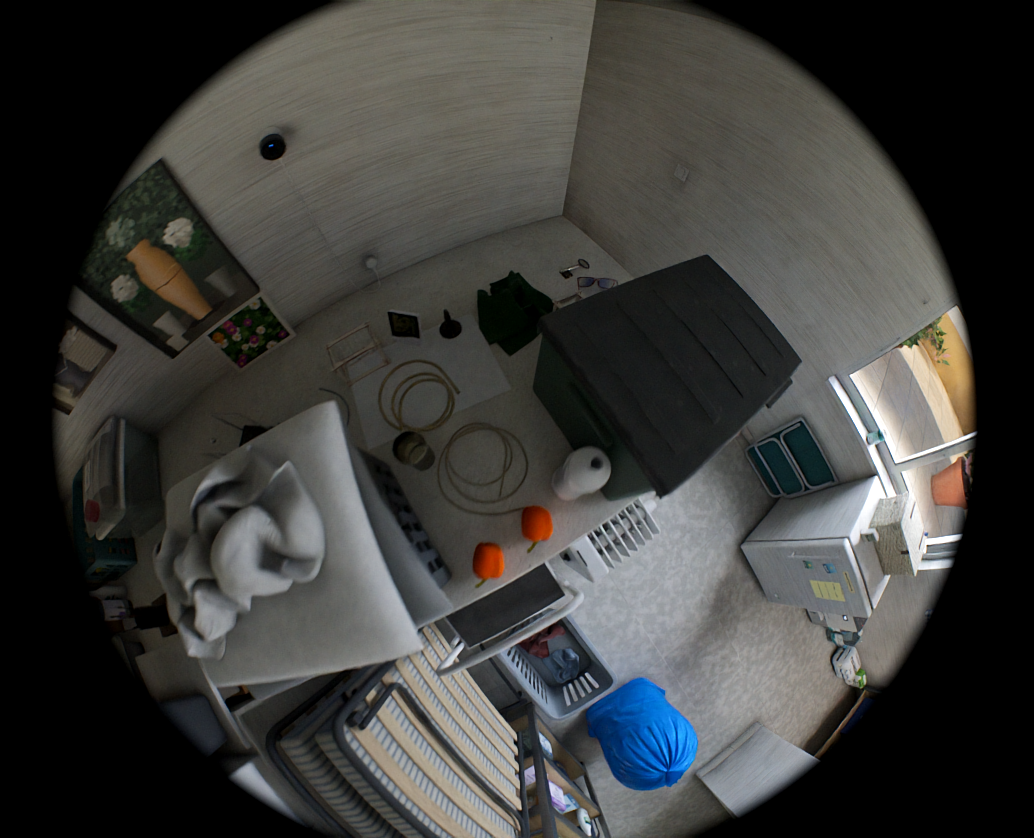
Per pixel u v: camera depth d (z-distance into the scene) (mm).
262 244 582
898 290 564
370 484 480
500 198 907
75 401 336
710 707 1203
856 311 806
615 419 477
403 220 802
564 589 903
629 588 1536
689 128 997
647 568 1576
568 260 1000
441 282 947
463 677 999
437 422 769
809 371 1196
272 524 311
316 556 326
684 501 1717
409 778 350
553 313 540
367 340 863
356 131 478
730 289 596
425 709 626
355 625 306
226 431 746
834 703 1004
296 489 358
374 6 205
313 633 294
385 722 454
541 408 798
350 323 887
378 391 804
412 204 767
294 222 595
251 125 312
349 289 915
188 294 500
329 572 328
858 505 904
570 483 540
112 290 304
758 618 1416
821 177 625
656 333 534
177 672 303
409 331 820
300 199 551
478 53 408
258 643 277
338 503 368
